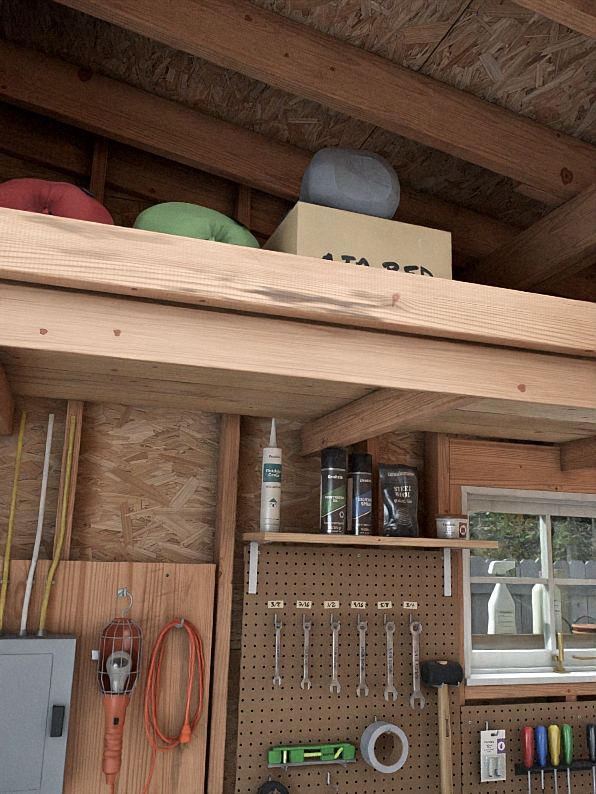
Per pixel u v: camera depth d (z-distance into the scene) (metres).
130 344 1.013
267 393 1.625
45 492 1.705
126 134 1.730
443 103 1.538
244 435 1.984
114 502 1.841
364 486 1.839
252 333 1.074
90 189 1.888
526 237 1.788
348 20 1.433
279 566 1.830
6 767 1.468
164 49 1.615
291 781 1.738
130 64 1.686
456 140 1.530
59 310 0.991
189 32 1.377
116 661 1.584
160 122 1.764
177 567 1.756
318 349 1.103
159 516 1.870
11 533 1.661
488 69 1.490
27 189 1.109
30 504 1.777
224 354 1.054
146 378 1.520
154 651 1.659
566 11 1.150
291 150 1.865
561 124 1.608
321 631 1.832
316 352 1.101
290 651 1.797
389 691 1.814
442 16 1.380
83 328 0.996
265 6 1.439
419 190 1.966
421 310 1.130
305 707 1.782
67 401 1.853
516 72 1.483
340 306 1.086
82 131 1.966
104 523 1.824
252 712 1.740
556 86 1.500
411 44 1.463
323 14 1.431
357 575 1.891
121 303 1.020
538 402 1.214
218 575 1.805
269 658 1.777
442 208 1.981
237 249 1.051
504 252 1.876
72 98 1.704
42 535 1.772
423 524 2.103
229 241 1.196
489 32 1.396
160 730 1.673
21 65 1.680
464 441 2.098
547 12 1.159
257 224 2.078
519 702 2.091
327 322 1.142
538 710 1.981
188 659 1.722
